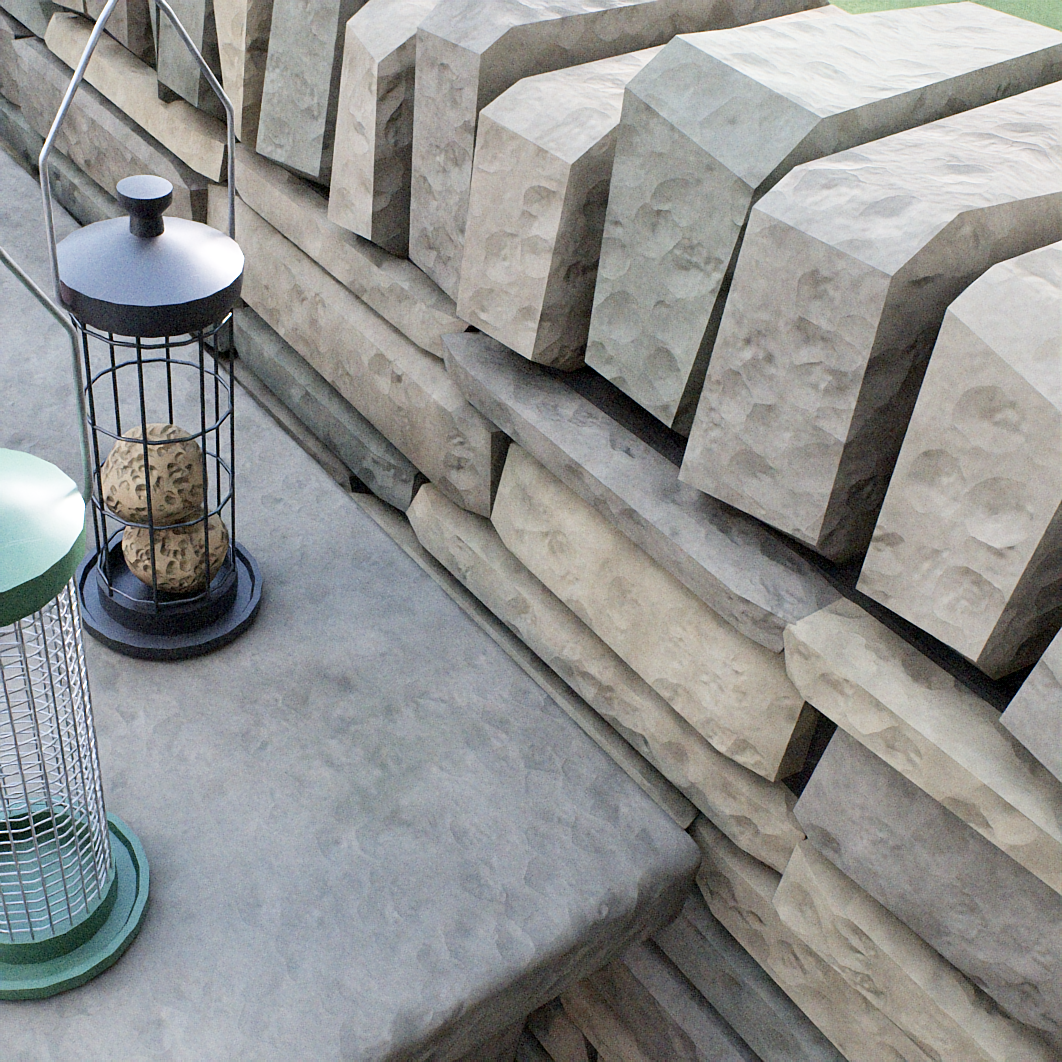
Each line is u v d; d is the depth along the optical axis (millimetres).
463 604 781
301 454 810
